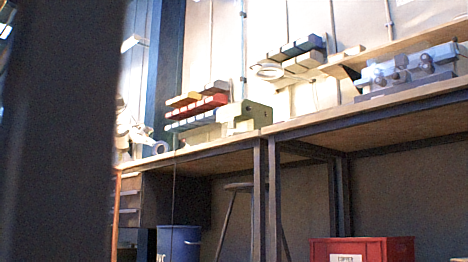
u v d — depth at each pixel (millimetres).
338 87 2561
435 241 1927
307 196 2582
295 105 2796
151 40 3936
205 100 3242
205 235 3267
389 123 1746
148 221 2779
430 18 2146
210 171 3088
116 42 162
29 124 133
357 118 1613
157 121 3744
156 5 4000
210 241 3208
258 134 1982
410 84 1567
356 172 2346
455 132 1887
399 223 2090
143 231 3425
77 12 152
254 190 1971
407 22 2252
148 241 3358
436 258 1906
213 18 3730
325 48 2633
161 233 2582
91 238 140
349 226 2247
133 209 2769
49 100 139
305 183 2613
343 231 2338
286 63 2643
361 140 2064
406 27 2252
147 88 3814
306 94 2738
